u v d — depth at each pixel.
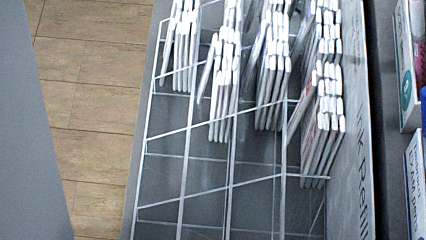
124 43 2.416
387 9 0.739
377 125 0.689
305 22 0.889
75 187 2.129
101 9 2.485
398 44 0.699
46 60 2.360
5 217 0.551
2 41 0.498
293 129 0.882
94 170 2.162
